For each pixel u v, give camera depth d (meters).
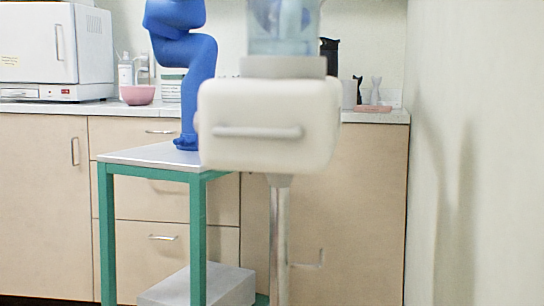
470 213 0.665
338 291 1.688
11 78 1.851
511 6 0.513
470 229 0.662
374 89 1.835
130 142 1.760
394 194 1.606
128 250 1.821
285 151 0.644
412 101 1.544
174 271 1.797
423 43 1.308
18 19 1.813
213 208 1.735
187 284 1.458
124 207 1.800
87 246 1.850
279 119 0.640
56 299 1.988
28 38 1.816
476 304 0.620
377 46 1.974
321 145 0.637
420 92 1.326
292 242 1.696
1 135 1.853
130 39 2.170
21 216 1.885
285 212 0.807
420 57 1.366
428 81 1.164
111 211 1.307
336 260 1.675
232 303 1.438
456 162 0.775
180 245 1.779
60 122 1.800
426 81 1.203
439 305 0.907
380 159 1.599
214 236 1.749
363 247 1.650
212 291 1.413
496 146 0.546
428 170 1.103
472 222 0.652
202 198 1.168
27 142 1.837
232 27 2.075
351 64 2.002
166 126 1.726
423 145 1.212
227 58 2.098
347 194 1.636
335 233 1.662
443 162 0.900
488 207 0.572
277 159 0.648
